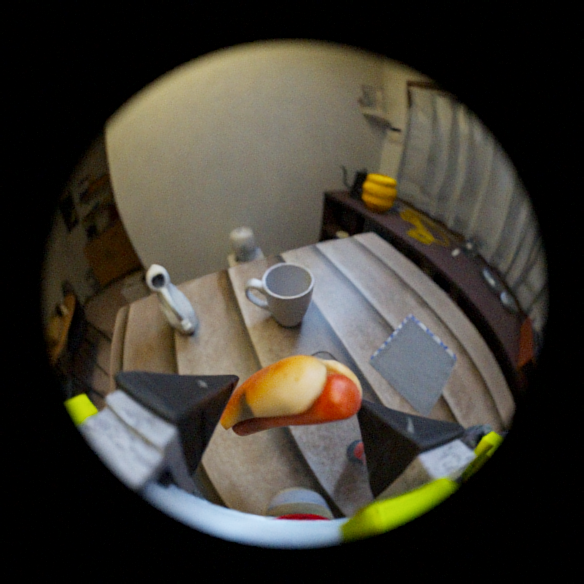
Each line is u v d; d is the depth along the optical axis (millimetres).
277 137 660
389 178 657
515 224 276
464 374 243
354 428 215
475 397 196
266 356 302
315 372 64
